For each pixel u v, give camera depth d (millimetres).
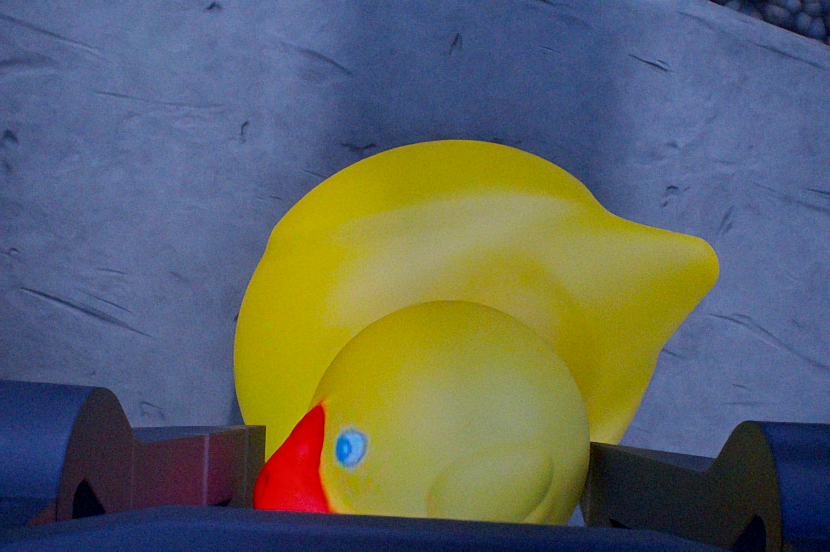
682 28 246
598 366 195
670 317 198
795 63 254
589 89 242
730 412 262
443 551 65
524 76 237
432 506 151
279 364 193
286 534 65
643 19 243
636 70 244
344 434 159
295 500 161
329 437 162
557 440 157
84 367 220
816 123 258
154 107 218
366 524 66
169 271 222
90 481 113
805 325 264
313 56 225
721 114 251
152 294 222
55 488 105
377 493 155
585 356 191
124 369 223
